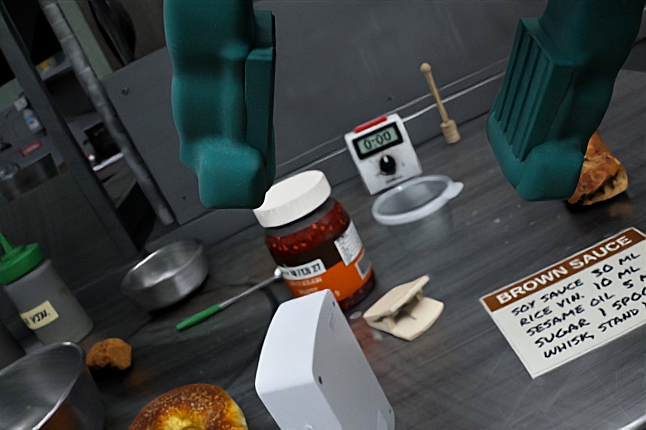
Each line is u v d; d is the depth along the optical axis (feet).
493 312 1.174
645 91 1.892
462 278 1.358
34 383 1.531
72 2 6.880
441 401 1.012
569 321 1.039
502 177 1.779
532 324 1.082
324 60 2.328
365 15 2.296
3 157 10.453
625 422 0.785
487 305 1.205
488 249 1.425
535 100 0.391
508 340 1.074
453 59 2.422
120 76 2.207
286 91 2.344
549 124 0.403
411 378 1.109
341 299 1.432
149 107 2.266
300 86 2.347
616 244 1.184
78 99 10.382
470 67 2.447
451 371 1.075
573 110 0.397
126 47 3.309
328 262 1.393
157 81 2.237
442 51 2.402
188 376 1.493
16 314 2.596
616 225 1.258
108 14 3.223
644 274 1.052
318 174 1.441
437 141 2.396
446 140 2.309
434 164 2.156
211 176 0.383
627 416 0.793
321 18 2.269
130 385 1.583
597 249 1.201
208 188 0.390
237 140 0.386
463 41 2.403
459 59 2.427
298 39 2.281
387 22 2.321
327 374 0.775
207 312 1.768
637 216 1.249
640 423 0.772
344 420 0.774
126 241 2.553
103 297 2.536
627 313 0.981
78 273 2.591
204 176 0.387
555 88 0.377
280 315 0.880
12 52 2.192
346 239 1.417
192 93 0.359
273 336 0.825
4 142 9.395
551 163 0.411
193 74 0.350
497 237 1.458
